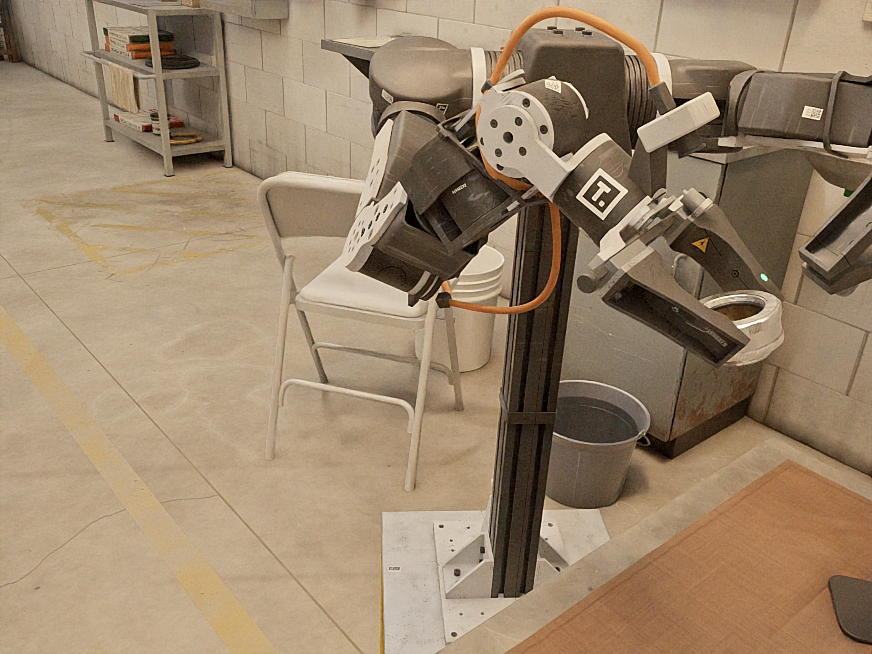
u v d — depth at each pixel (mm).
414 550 1236
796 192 2146
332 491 2101
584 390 2214
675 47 2381
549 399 998
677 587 624
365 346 2831
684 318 488
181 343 2796
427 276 707
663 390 2158
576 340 2360
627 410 2151
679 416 2197
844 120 754
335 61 3737
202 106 4949
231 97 4629
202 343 2802
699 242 546
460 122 573
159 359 2689
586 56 791
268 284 3279
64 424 2328
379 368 2694
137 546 1892
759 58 2196
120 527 1948
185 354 2727
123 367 2632
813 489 744
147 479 2117
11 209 3959
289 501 2058
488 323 2658
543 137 513
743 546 670
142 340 2804
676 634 582
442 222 626
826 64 2068
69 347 2738
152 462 2183
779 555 661
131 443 2257
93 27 4895
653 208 499
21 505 2007
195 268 3397
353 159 3830
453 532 1261
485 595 1138
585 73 798
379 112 802
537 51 786
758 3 2162
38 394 2466
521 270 922
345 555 1891
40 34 7047
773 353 2391
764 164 1979
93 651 1622
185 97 5104
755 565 650
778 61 2159
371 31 3471
